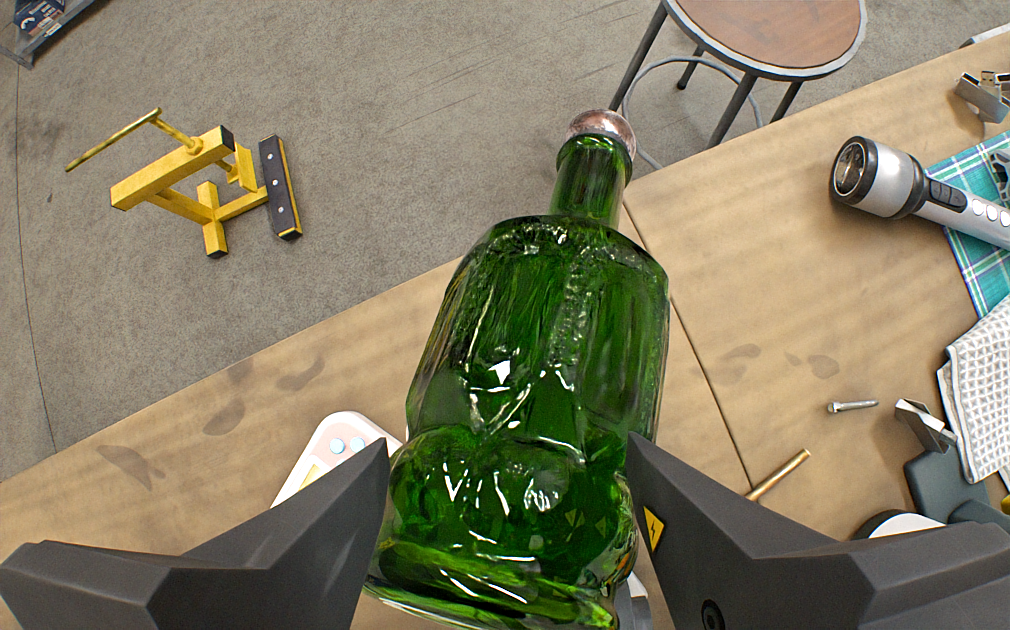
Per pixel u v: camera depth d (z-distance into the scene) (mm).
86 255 1411
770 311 324
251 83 1430
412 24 1401
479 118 1331
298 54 1427
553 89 1325
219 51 1468
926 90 334
